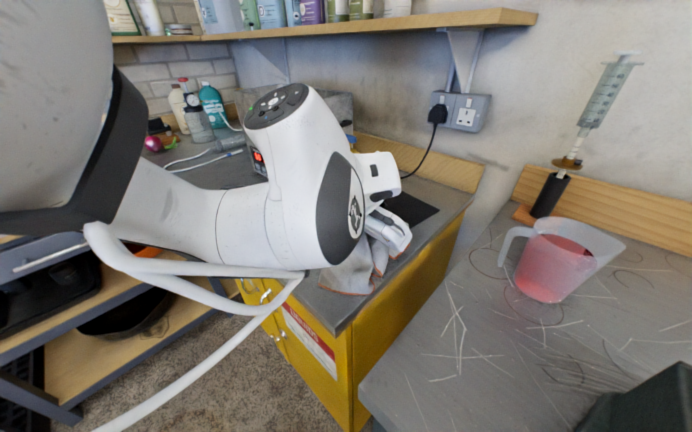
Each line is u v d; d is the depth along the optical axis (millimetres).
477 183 711
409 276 606
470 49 579
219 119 1361
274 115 205
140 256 1041
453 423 284
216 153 1063
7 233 97
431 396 306
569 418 285
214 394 1088
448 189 760
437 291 432
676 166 465
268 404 1053
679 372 218
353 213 228
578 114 527
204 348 1254
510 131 627
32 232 97
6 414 944
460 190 754
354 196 232
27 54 55
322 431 975
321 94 713
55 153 75
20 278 925
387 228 351
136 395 1093
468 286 439
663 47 420
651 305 400
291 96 211
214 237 226
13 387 817
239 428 990
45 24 56
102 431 128
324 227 200
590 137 530
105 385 1033
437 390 311
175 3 1164
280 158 207
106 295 930
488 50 587
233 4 1011
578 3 463
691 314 385
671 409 205
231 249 226
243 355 1221
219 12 997
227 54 1394
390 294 556
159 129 1146
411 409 296
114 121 101
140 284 972
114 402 1073
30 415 940
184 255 229
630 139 491
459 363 336
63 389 986
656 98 448
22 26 52
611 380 315
